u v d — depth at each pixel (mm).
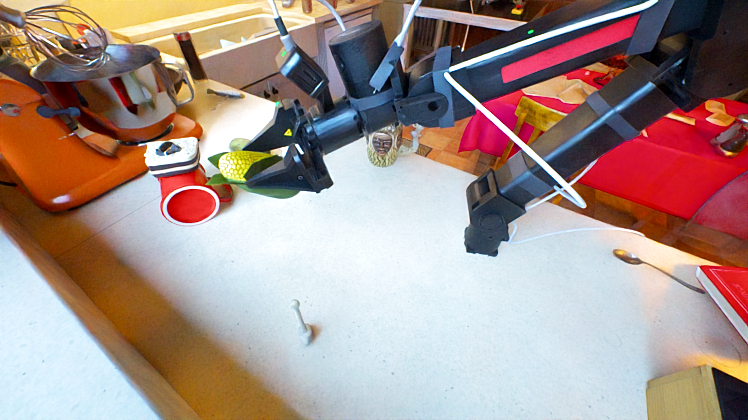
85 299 387
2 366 252
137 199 570
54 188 520
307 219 543
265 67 1502
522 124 1182
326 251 491
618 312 424
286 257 481
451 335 396
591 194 1947
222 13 1642
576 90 1318
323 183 295
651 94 270
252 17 1734
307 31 1648
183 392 341
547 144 348
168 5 1522
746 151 1019
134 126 583
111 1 1328
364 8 2026
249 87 1498
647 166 1085
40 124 487
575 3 260
